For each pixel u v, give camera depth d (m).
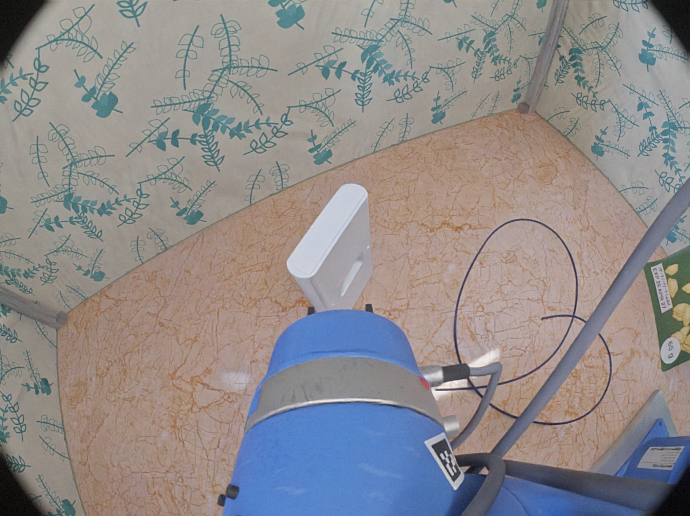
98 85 0.157
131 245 0.322
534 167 0.369
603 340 0.240
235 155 0.304
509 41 0.299
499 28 0.276
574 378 0.231
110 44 0.136
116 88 0.170
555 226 0.319
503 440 0.076
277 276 0.327
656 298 0.238
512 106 0.431
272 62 0.232
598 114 0.306
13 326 0.222
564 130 0.392
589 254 0.294
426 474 0.056
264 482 0.052
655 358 0.212
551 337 0.257
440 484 0.054
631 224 0.305
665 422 0.160
